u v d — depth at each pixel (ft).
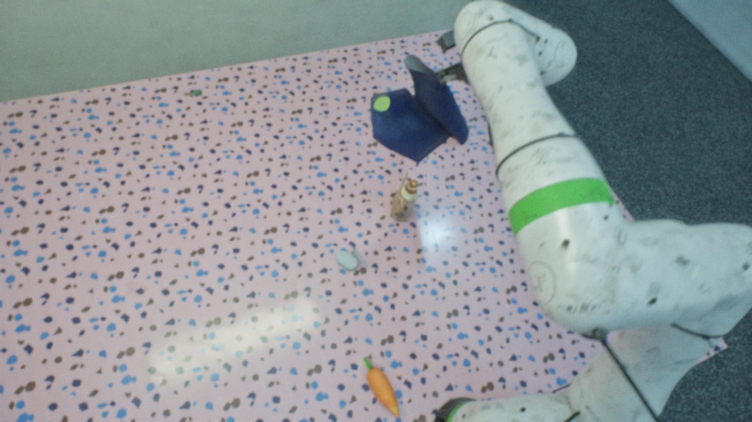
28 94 4.601
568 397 2.331
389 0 5.377
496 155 1.817
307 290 3.155
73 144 3.456
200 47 4.904
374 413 2.821
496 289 3.386
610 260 1.352
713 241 1.492
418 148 3.954
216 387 2.758
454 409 2.704
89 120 3.587
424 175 3.825
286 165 3.660
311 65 4.280
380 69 4.399
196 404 2.696
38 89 4.593
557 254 1.430
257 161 3.636
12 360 2.669
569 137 1.628
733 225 1.604
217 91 3.940
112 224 3.181
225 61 5.218
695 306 1.407
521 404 2.289
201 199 3.387
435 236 3.538
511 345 3.182
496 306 3.316
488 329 3.216
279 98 4.010
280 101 3.994
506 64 1.868
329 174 3.680
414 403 2.887
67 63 4.458
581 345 3.265
